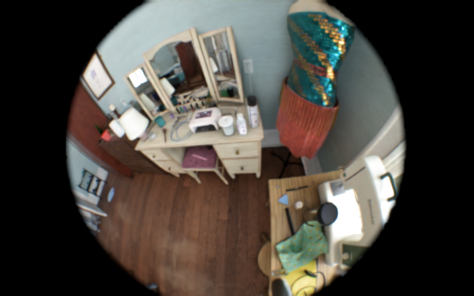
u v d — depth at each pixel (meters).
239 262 0.726
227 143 0.722
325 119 0.411
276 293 0.137
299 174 1.183
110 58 0.463
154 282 0.486
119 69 0.594
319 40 0.211
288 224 0.369
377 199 0.121
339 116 0.580
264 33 0.515
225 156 0.850
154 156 0.902
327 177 0.444
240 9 0.384
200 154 1.040
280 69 0.724
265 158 1.399
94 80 0.548
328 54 0.233
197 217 1.078
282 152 1.403
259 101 0.989
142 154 0.970
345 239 0.194
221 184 1.291
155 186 1.391
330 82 0.319
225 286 0.549
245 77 0.810
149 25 0.379
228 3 0.348
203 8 0.367
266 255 0.468
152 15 0.320
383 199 0.108
